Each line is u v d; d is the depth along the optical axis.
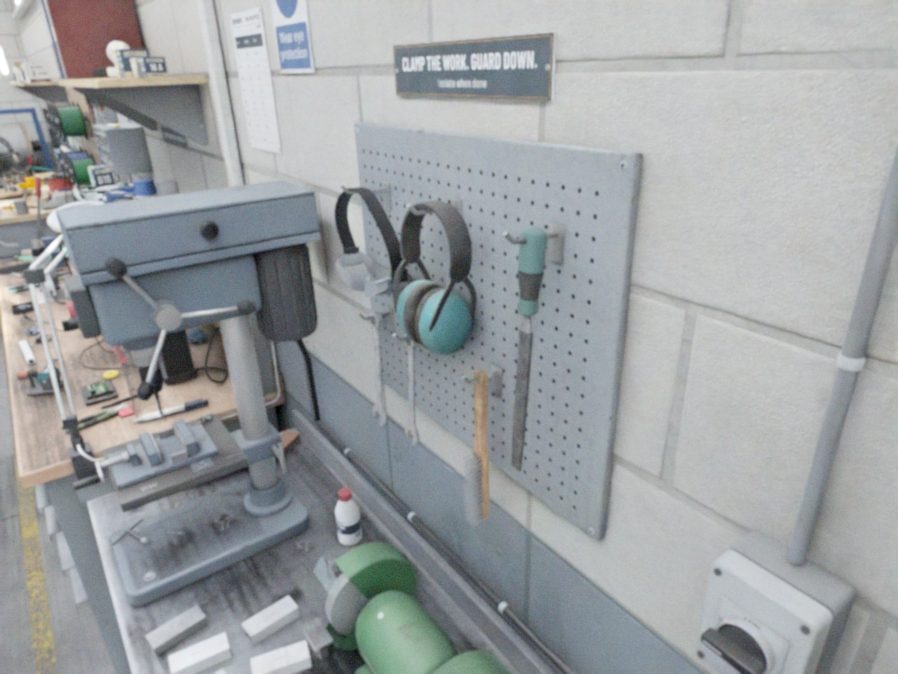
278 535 1.378
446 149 0.850
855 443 0.515
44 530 2.664
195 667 1.091
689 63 0.547
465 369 0.964
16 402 1.869
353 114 1.070
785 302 0.531
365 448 1.459
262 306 1.281
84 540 1.699
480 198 0.817
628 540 0.781
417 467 1.244
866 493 0.519
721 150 0.542
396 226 1.022
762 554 0.586
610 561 0.822
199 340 2.223
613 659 0.874
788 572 0.565
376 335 1.118
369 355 1.293
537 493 0.893
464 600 1.182
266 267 1.235
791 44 0.474
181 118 1.777
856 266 0.478
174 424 1.316
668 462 0.693
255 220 1.149
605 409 0.730
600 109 0.637
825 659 0.562
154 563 1.297
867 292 0.456
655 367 0.669
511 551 1.027
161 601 1.247
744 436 0.601
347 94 1.068
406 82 0.904
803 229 0.503
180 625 1.166
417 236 0.913
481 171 0.800
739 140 0.527
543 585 0.974
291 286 1.261
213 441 1.331
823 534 0.561
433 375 1.055
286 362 1.797
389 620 0.965
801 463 0.560
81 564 1.716
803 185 0.494
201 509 1.453
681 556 0.714
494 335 0.875
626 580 0.806
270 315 1.277
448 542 1.219
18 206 4.412
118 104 2.264
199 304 1.159
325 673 1.087
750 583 0.556
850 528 0.539
